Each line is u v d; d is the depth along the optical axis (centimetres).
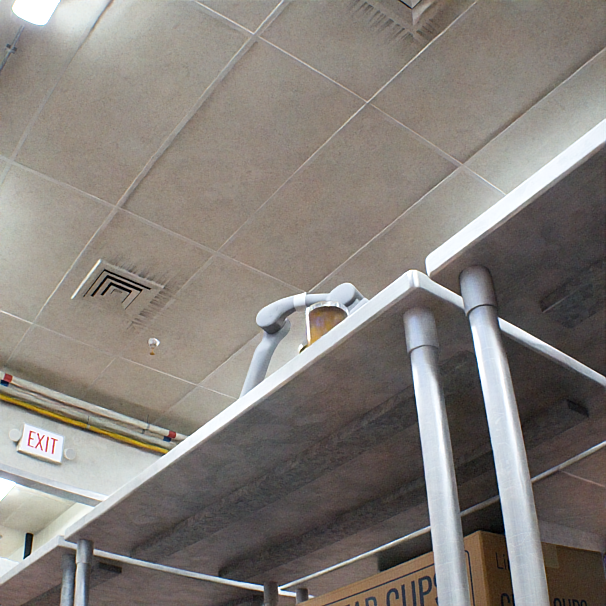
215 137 328.7
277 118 321.6
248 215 370.3
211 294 419.8
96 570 211.5
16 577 230.9
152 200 358.7
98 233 374.8
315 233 382.8
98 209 361.4
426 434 100.7
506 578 106.3
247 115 319.4
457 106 317.9
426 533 194.8
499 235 100.3
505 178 354.2
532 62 297.4
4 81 292.5
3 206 354.6
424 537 197.5
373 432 140.0
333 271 407.5
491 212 100.4
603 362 128.4
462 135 331.7
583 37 285.2
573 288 107.5
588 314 112.0
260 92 309.5
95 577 218.0
